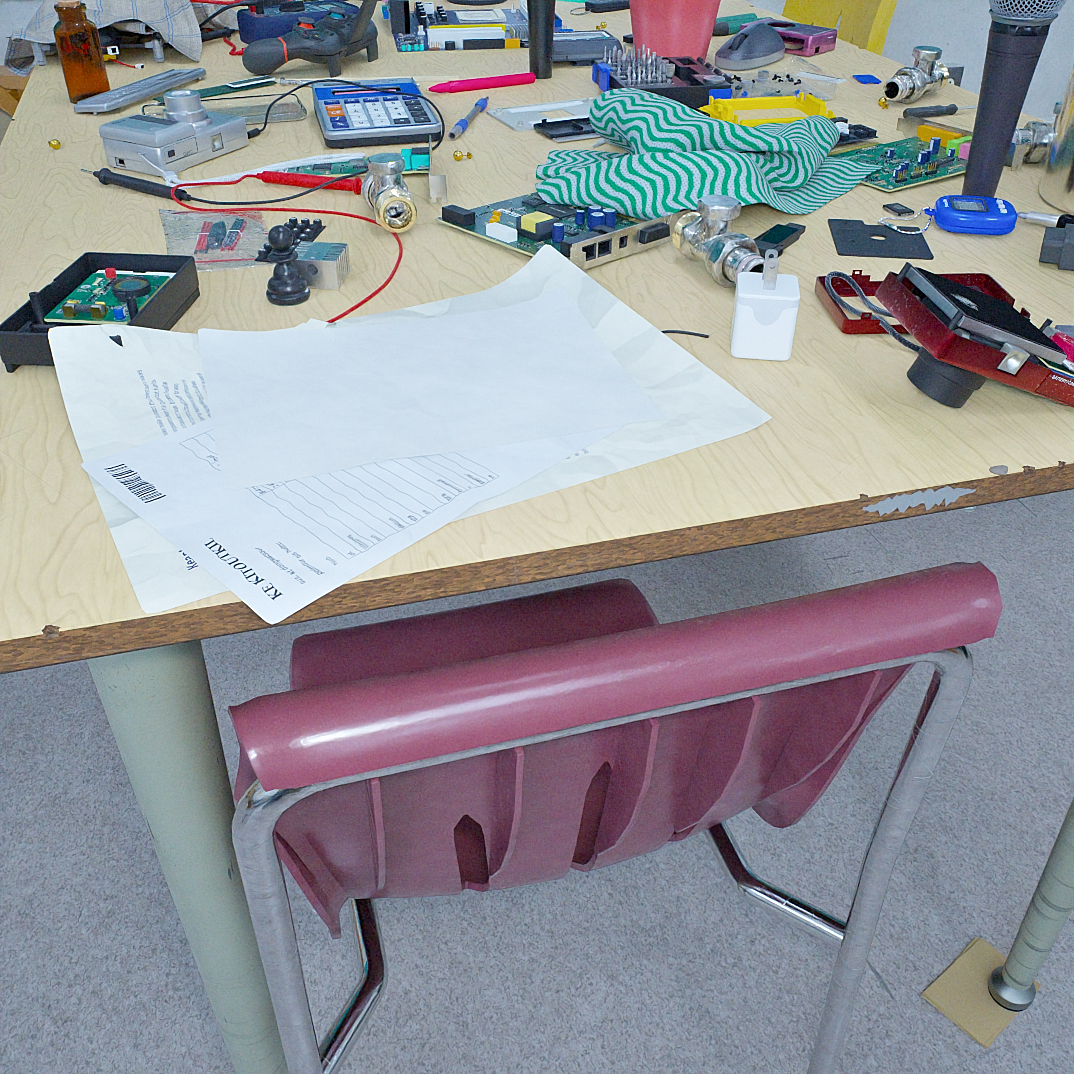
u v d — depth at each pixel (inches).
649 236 26.99
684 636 18.95
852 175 32.10
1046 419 20.39
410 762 18.56
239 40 48.54
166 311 23.13
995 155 29.36
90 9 45.49
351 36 42.82
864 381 21.63
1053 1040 40.03
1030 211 28.93
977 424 20.22
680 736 22.96
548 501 18.04
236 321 23.86
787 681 20.24
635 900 44.92
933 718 22.93
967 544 65.72
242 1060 28.57
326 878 24.50
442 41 46.88
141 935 43.47
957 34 92.47
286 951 21.36
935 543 65.79
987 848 47.16
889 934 43.65
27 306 22.31
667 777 24.20
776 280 21.62
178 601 15.80
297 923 43.96
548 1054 39.51
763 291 21.68
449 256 27.10
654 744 20.27
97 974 42.06
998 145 29.19
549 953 42.89
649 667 18.54
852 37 76.08
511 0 57.25
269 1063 29.02
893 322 23.96
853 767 50.96
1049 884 36.86
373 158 28.03
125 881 45.58
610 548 17.32
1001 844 47.34
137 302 22.98
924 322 19.16
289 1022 23.13
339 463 18.79
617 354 22.41
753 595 61.57
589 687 18.22
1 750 51.63
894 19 90.14
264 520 17.46
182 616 15.77
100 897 44.93
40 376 21.67
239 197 30.76
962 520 67.83
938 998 41.17
